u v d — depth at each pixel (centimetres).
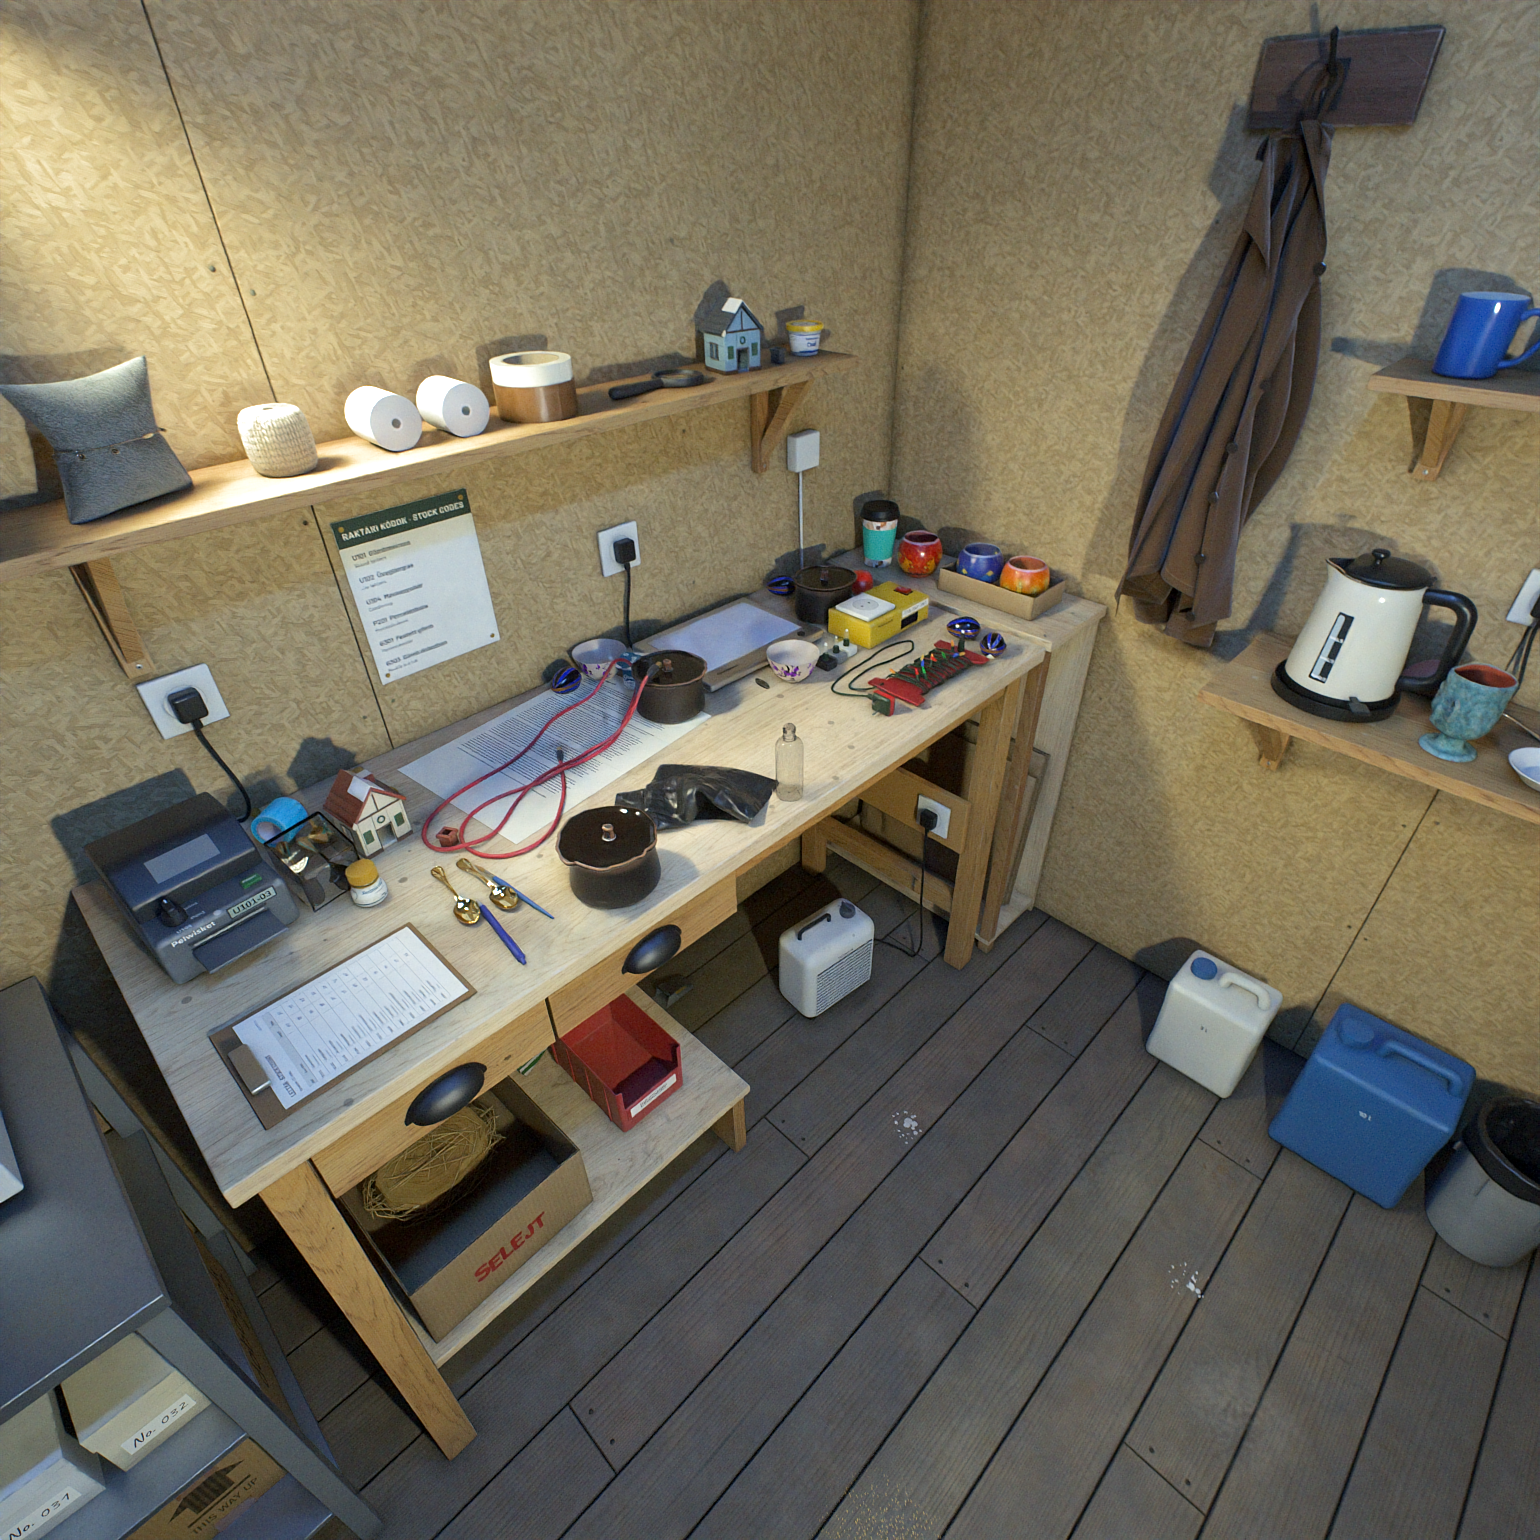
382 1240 142.9
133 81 89.0
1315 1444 137.8
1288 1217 166.7
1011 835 198.6
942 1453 137.7
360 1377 147.4
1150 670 180.0
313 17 97.0
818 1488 134.3
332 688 130.3
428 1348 130.3
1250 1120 183.1
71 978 120.7
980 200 163.2
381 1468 137.5
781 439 175.8
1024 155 154.3
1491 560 132.3
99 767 112.5
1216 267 141.1
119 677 109.9
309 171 102.5
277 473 102.6
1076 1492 133.4
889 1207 169.4
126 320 96.3
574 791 131.3
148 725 114.5
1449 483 131.9
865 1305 155.3
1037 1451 137.6
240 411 107.5
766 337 162.1
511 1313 155.1
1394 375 119.5
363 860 111.7
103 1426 93.4
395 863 118.9
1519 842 146.0
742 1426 140.9
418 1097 97.3
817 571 178.3
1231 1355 148.0
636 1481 135.4
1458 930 159.0
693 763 136.9
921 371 187.7
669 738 142.6
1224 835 184.4
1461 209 118.2
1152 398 156.8
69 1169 94.3
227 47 93.0
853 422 189.2
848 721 146.0
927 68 159.6
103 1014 125.9
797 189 153.4
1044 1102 187.3
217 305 101.5
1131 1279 158.1
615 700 152.6
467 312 121.9
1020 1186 172.4
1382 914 167.7
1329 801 165.5
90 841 115.3
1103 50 139.2
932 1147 179.3
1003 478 184.9
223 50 92.9
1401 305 126.9
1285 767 168.7
